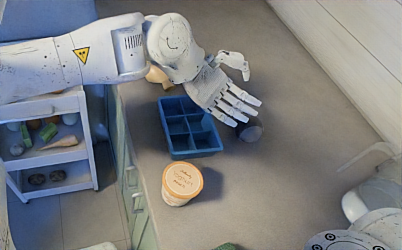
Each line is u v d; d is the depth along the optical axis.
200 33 0.821
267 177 0.567
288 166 0.582
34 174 1.420
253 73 0.732
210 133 0.596
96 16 0.985
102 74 0.413
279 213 0.526
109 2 0.902
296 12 0.810
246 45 0.795
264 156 0.594
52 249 1.360
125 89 0.694
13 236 1.390
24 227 1.415
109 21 0.385
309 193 0.549
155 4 0.900
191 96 0.522
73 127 1.238
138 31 0.407
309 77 0.728
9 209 1.465
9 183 1.219
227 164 0.582
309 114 0.659
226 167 0.578
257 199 0.541
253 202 0.537
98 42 0.389
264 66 0.748
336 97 0.691
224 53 0.479
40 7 0.918
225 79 0.521
